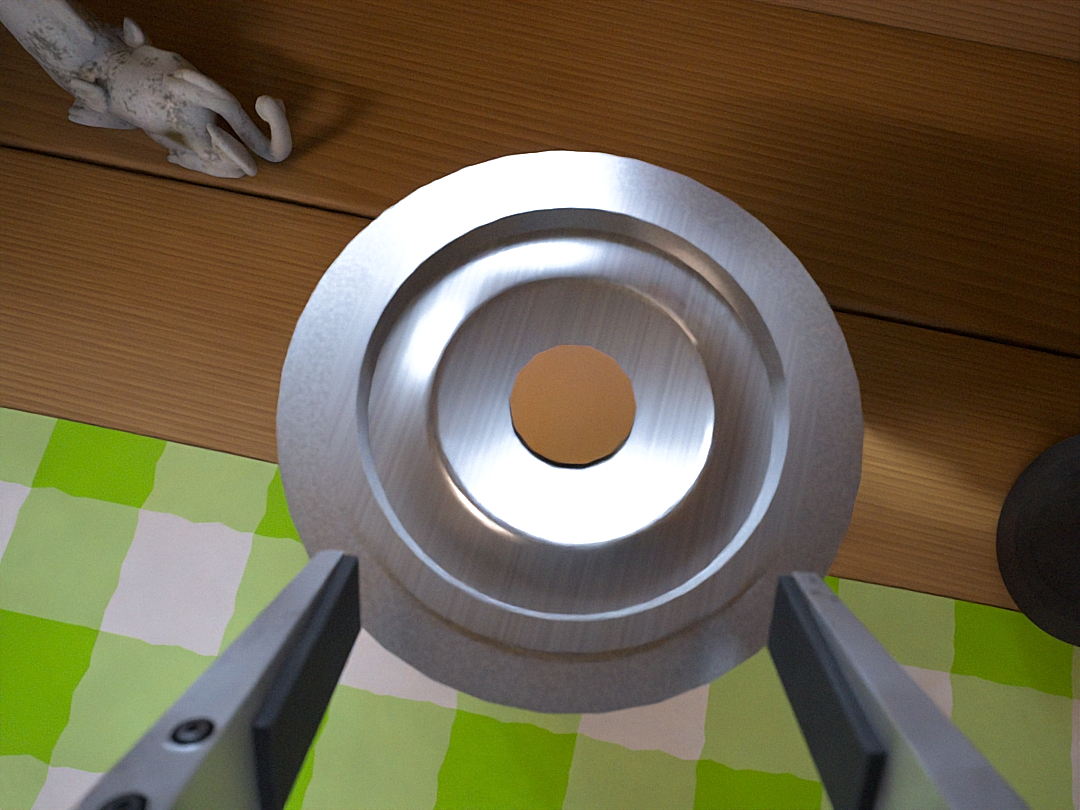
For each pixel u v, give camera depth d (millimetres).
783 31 307
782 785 224
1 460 245
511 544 131
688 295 148
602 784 223
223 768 65
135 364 257
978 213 285
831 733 81
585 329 145
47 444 247
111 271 267
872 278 276
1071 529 226
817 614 92
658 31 305
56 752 221
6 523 240
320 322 139
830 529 130
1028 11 289
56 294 264
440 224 144
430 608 123
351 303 140
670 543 132
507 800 221
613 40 303
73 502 242
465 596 122
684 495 134
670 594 127
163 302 264
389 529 125
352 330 136
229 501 244
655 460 137
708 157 289
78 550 238
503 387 140
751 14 309
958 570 246
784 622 98
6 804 216
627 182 151
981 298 275
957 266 278
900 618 240
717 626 124
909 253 279
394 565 123
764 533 127
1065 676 236
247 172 264
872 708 76
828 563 128
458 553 130
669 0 310
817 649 87
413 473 134
